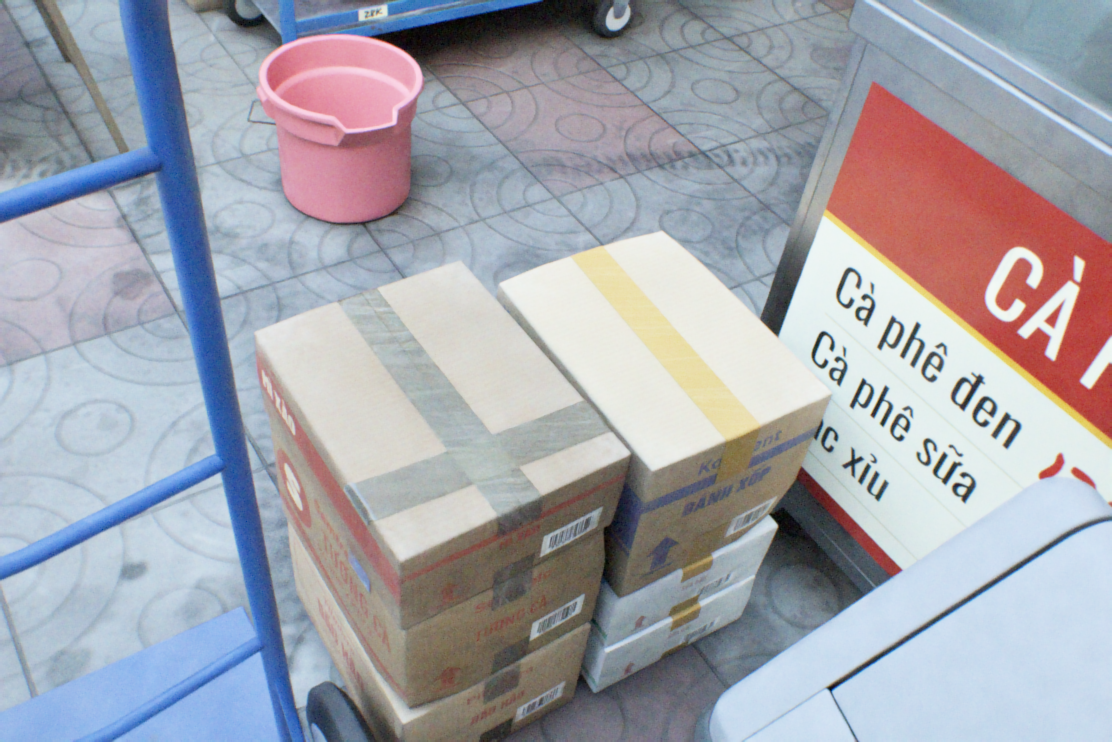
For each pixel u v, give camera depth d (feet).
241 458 2.675
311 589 4.350
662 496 3.621
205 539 4.935
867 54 3.531
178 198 2.058
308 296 6.170
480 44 8.434
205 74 7.715
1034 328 3.341
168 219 2.101
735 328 3.993
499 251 6.641
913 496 4.085
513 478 3.207
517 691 4.092
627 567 3.884
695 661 4.754
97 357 5.664
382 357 3.513
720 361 3.860
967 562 2.027
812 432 3.943
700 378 3.784
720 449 3.607
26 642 4.484
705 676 4.707
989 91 3.156
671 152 7.628
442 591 3.208
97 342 5.740
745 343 3.941
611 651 4.351
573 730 4.464
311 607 4.529
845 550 4.572
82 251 6.240
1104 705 1.796
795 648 2.225
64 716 4.254
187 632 4.569
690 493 3.711
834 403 4.292
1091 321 3.160
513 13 8.854
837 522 4.551
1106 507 1.960
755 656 4.804
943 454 3.871
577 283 4.082
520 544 3.285
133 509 2.545
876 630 2.101
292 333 3.545
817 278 4.119
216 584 4.774
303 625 4.676
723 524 4.074
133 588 4.716
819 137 7.978
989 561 2.001
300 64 6.621
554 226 6.878
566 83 8.150
